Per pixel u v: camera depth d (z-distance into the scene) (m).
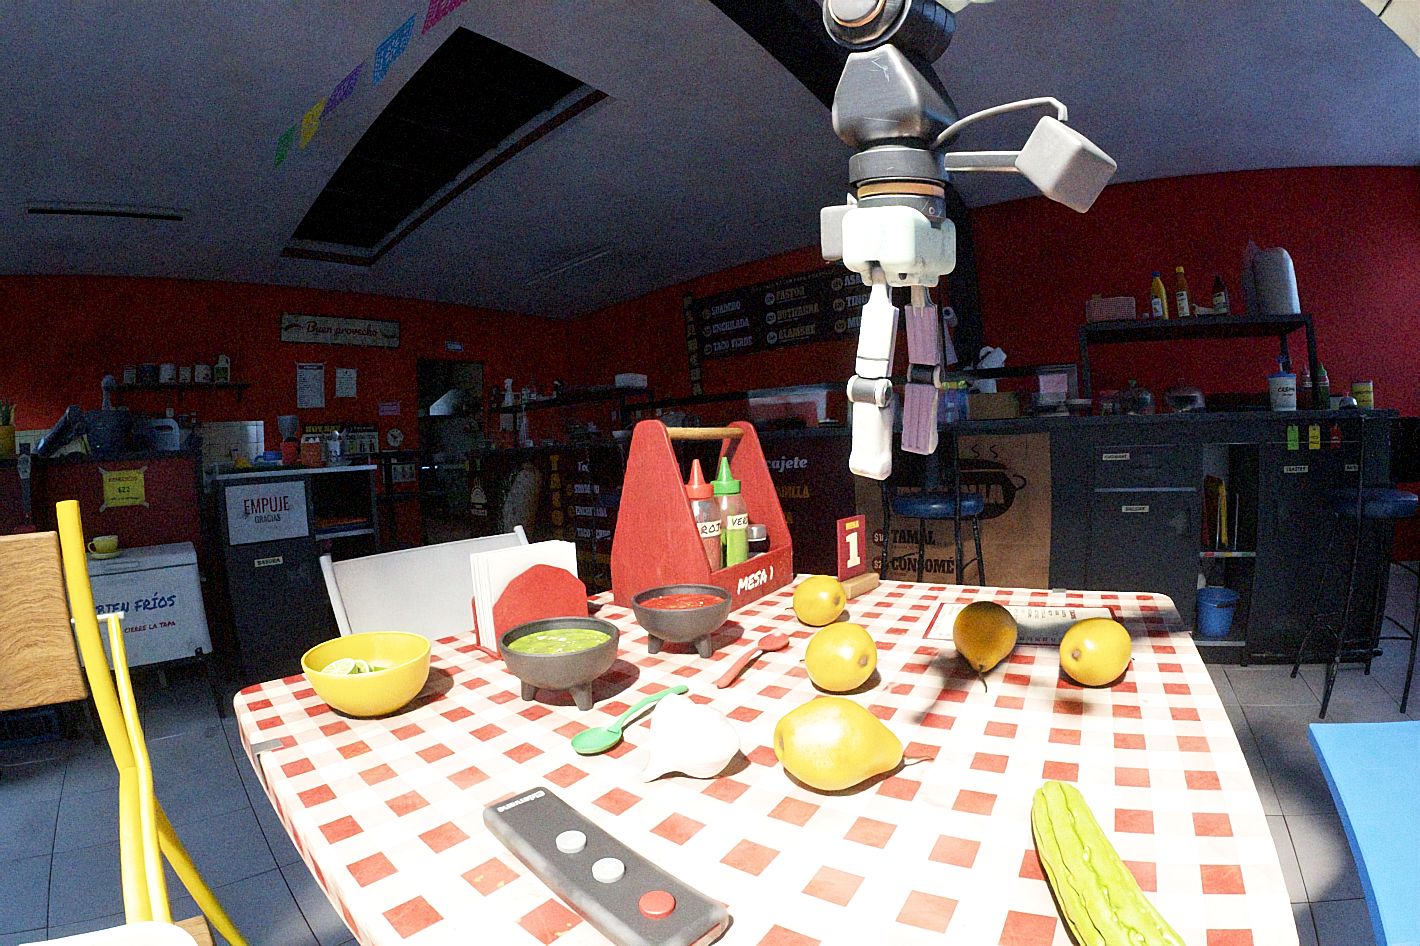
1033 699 0.404
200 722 1.470
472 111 2.630
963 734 0.370
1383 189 1.671
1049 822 0.223
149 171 1.847
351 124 2.153
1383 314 1.854
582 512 3.722
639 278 5.487
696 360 5.630
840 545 0.778
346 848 0.238
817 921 0.208
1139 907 0.138
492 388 4.768
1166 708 0.337
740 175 3.324
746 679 0.514
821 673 0.453
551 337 6.859
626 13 1.756
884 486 2.078
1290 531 1.455
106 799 0.850
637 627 0.688
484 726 0.415
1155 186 2.837
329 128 2.129
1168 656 0.426
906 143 0.204
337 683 0.379
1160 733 0.306
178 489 1.769
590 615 0.744
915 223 0.206
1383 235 1.752
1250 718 1.217
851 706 0.323
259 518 1.787
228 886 0.759
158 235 2.545
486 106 2.607
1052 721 0.363
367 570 0.816
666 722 0.347
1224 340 2.678
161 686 1.649
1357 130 1.471
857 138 0.217
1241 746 1.101
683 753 0.334
